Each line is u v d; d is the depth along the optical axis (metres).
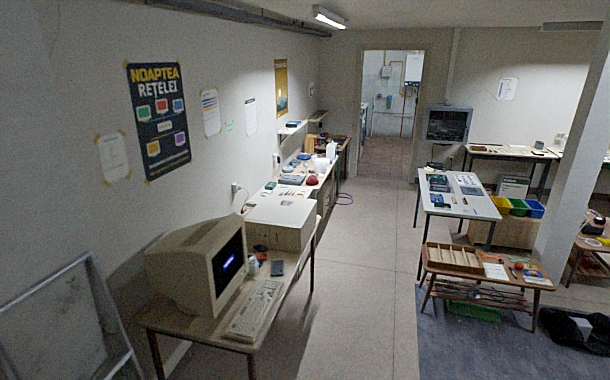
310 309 2.776
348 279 3.141
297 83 4.141
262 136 3.200
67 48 1.245
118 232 1.575
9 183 1.081
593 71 2.478
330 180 5.566
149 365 1.896
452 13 2.803
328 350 2.394
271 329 2.577
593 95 2.446
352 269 3.285
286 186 3.288
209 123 2.252
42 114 1.161
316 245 3.696
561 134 4.580
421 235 3.889
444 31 4.534
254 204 2.928
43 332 1.244
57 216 1.252
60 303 1.300
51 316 1.269
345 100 5.234
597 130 2.510
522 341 2.455
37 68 1.130
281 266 2.080
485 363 2.283
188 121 2.023
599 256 3.200
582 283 3.075
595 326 2.520
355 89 5.127
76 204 1.324
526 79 4.485
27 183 1.136
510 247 3.644
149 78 1.667
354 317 2.691
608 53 2.325
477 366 2.261
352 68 5.030
